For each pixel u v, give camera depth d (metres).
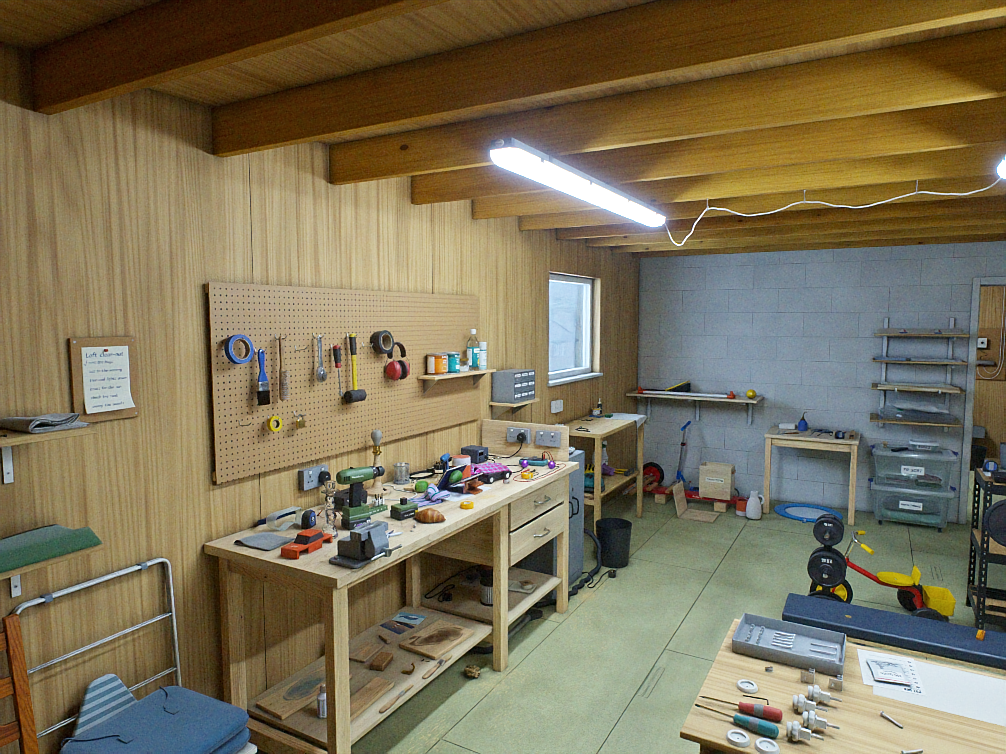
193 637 2.465
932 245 5.561
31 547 1.778
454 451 3.950
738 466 6.484
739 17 1.520
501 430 4.091
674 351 6.710
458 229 3.885
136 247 2.212
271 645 2.791
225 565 2.473
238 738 1.974
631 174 2.891
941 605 3.644
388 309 3.321
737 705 1.693
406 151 2.745
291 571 2.253
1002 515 3.011
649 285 6.785
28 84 1.915
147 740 1.881
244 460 2.599
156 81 1.685
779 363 6.226
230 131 2.392
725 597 4.131
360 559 2.270
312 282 2.905
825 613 2.911
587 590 4.238
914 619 2.853
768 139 2.608
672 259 6.649
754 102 2.071
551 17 1.700
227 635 2.499
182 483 2.398
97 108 2.084
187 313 2.386
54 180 1.985
